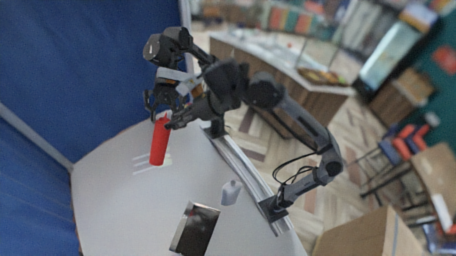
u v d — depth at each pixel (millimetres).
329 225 1514
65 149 666
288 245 722
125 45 326
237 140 1658
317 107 1085
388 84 1175
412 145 1032
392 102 1339
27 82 230
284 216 703
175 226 737
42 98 328
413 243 582
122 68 429
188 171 776
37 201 482
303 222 1517
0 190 282
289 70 843
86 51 272
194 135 813
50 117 436
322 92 870
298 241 724
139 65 456
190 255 717
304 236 1498
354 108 1906
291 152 1641
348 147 1695
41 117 398
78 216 754
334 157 269
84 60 302
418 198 1610
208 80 185
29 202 433
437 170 668
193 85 212
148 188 765
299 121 232
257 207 747
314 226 1512
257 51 883
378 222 672
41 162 532
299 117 222
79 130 621
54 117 452
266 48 954
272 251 719
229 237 728
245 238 727
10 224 311
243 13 2241
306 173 1600
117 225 741
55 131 521
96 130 711
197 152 793
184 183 766
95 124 665
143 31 298
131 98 633
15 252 323
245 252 719
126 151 806
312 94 895
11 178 334
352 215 1533
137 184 770
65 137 603
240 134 1673
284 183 556
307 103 1015
